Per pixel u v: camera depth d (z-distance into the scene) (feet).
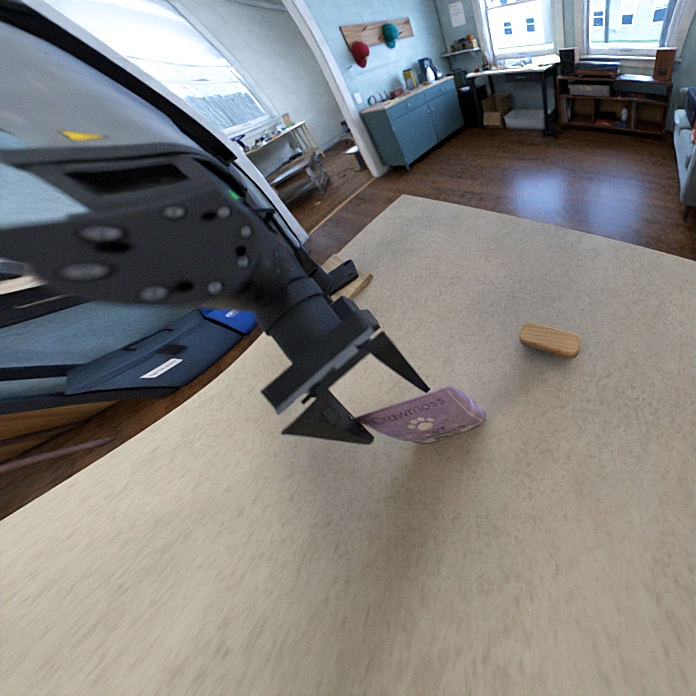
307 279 0.627
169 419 1.310
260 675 0.726
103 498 1.126
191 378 4.183
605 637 0.631
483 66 9.244
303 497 0.933
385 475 0.966
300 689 0.695
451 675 0.643
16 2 0.634
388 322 1.571
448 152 9.360
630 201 5.698
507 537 0.768
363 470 0.986
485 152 8.756
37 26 0.655
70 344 4.025
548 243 1.812
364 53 6.429
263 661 0.735
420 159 9.411
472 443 1.036
